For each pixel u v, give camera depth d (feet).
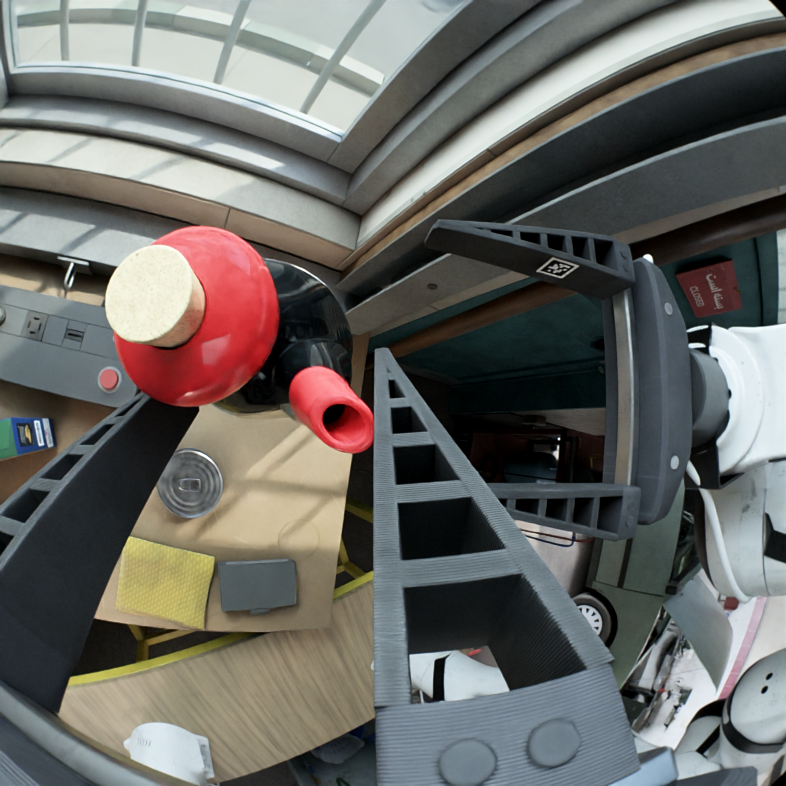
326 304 0.418
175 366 0.214
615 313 0.470
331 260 1.545
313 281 0.405
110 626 3.068
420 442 0.184
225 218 1.241
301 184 1.280
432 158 1.030
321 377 0.268
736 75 0.209
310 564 1.619
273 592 1.450
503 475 6.428
